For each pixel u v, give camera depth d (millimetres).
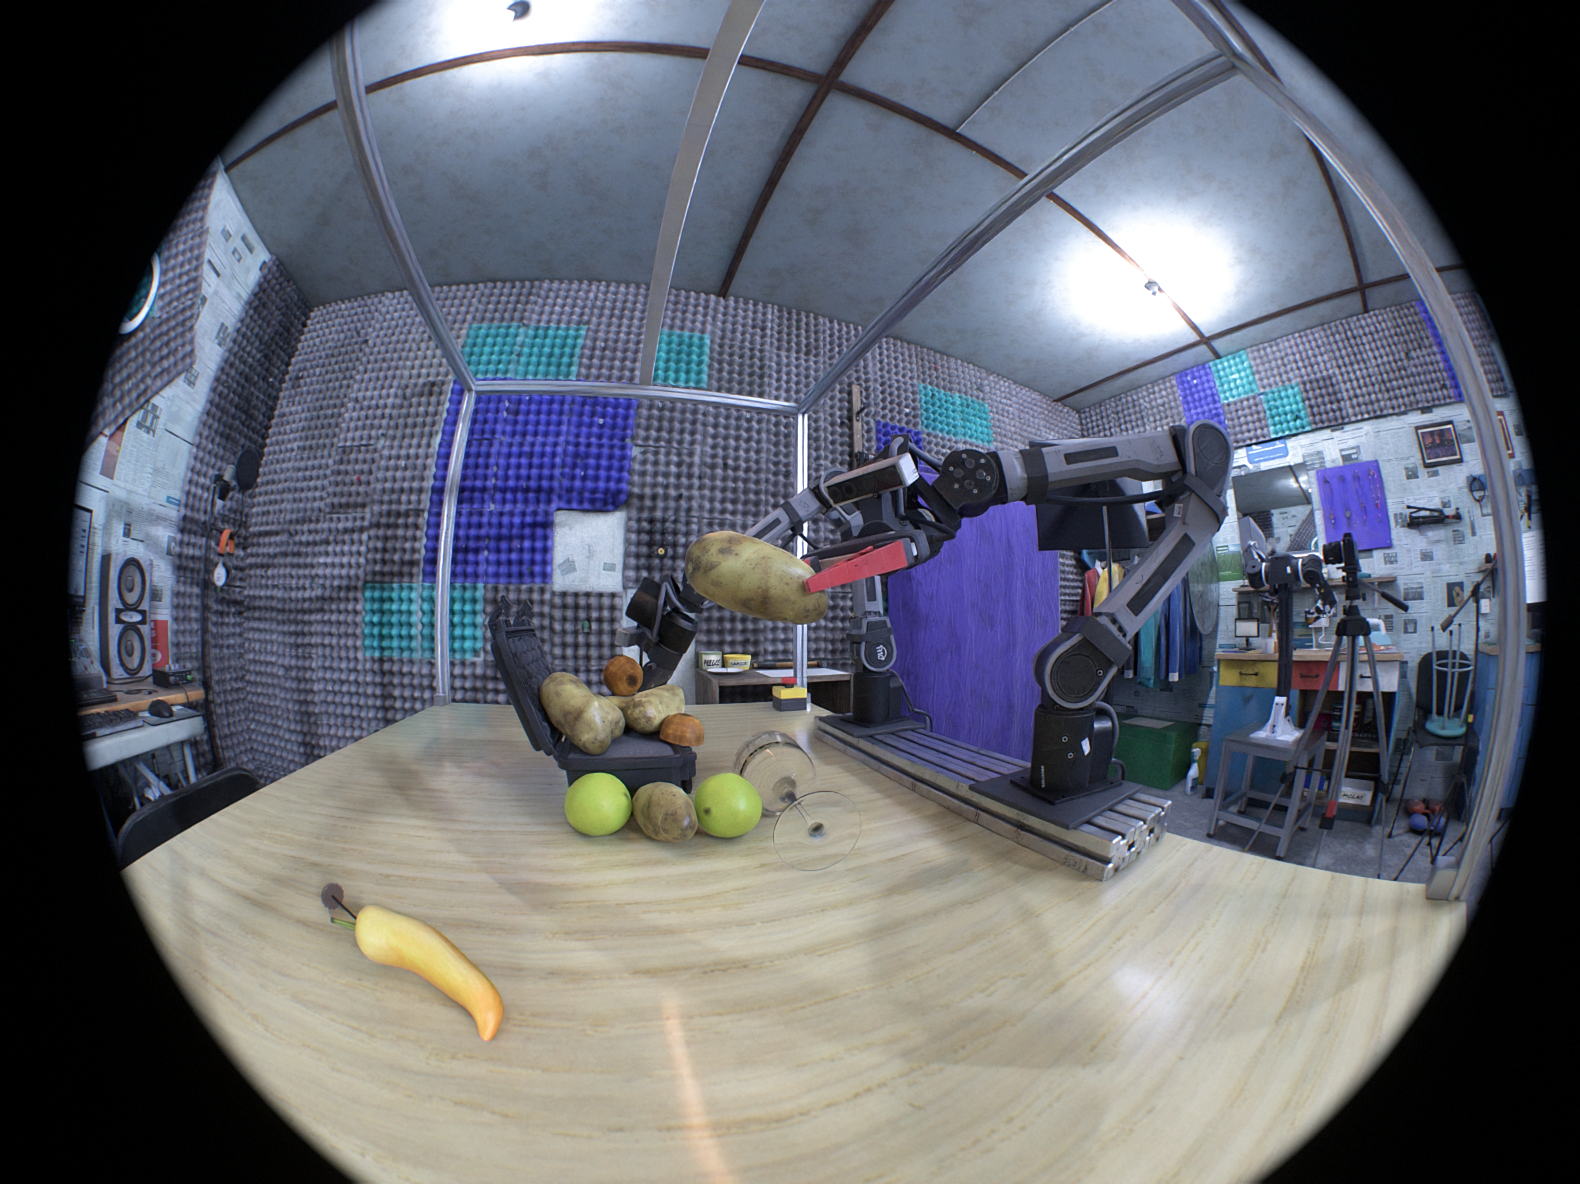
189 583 552
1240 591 1811
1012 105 734
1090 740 380
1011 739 2366
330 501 1212
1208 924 178
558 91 617
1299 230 591
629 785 451
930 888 319
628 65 595
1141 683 2146
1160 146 655
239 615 933
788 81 750
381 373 1282
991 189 1158
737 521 1933
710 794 408
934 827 439
